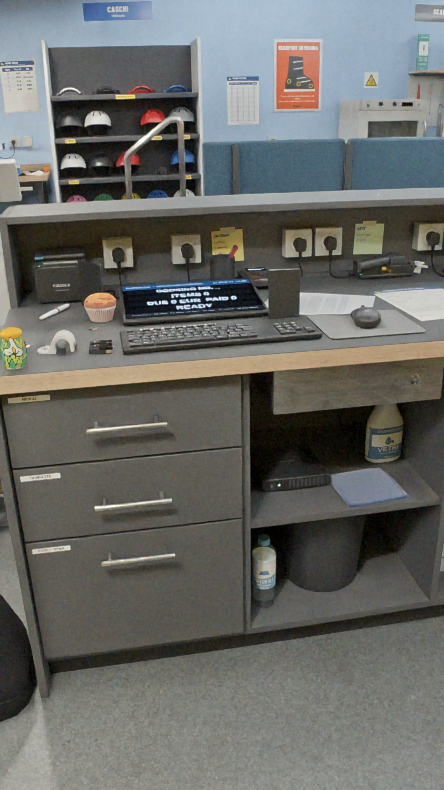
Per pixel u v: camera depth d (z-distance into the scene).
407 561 1.960
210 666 1.766
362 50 6.204
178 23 5.851
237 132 6.294
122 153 5.940
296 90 6.235
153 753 1.520
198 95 5.727
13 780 1.457
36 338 1.553
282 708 1.633
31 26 5.657
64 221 1.741
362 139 3.202
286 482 1.759
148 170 6.274
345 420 2.141
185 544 1.600
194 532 1.591
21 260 1.951
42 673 1.642
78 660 1.749
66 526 1.525
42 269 1.792
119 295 1.753
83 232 1.953
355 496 1.731
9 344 1.341
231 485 1.560
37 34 5.688
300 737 1.552
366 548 2.064
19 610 1.981
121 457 1.484
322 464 1.820
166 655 1.794
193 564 1.626
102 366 1.370
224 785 1.441
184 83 6.040
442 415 1.672
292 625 1.779
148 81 5.981
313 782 1.442
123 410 1.443
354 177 3.261
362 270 2.031
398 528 2.006
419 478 1.816
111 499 1.519
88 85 5.907
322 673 1.734
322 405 1.520
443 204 1.905
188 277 1.988
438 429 1.699
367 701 1.644
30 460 1.448
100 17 5.721
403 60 6.301
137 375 1.384
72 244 1.960
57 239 1.947
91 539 1.549
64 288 1.821
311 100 6.292
